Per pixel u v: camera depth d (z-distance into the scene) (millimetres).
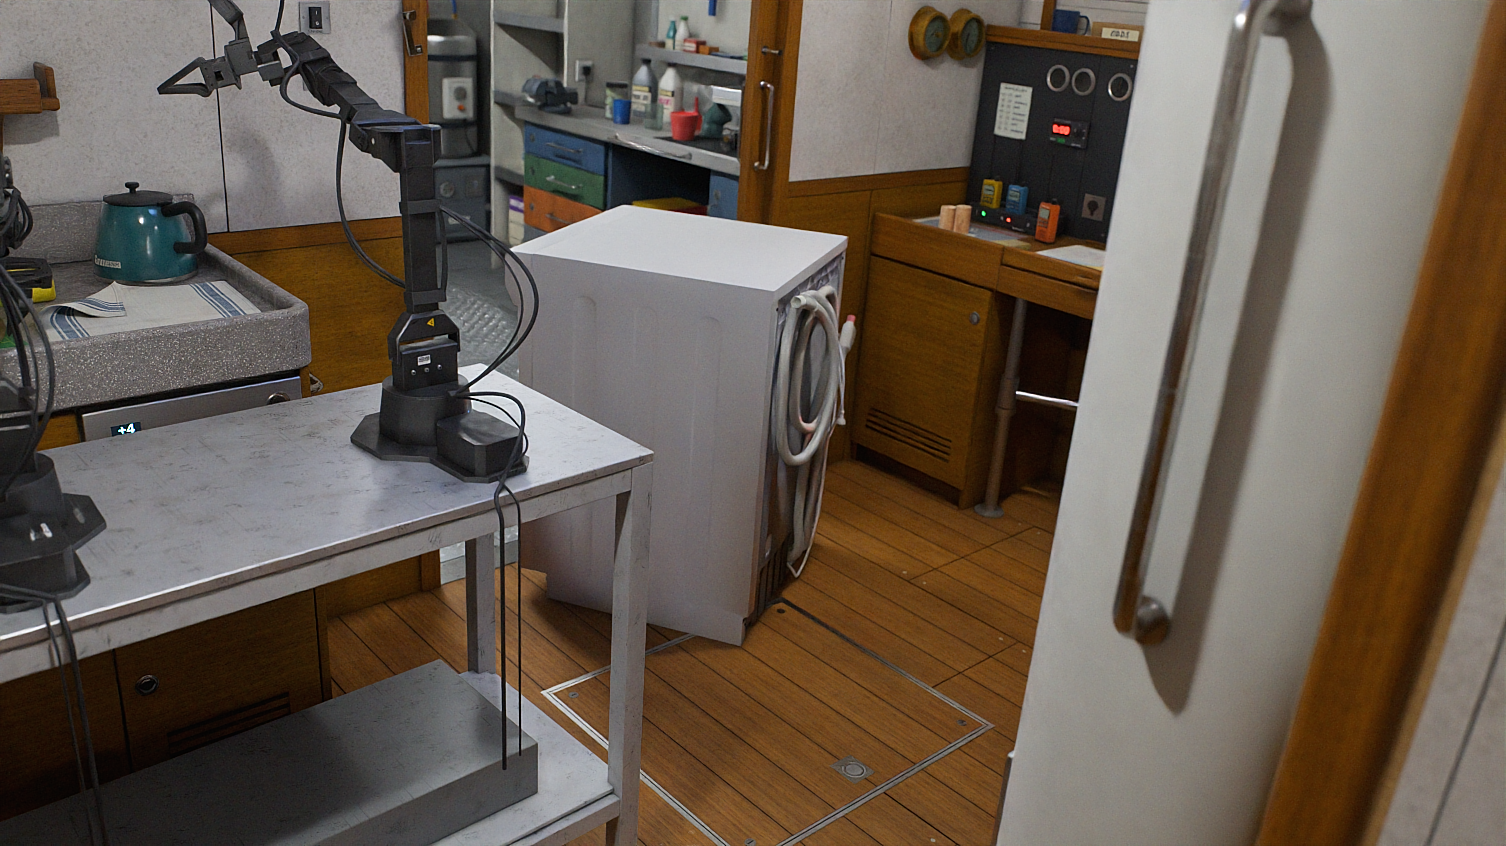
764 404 2566
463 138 6164
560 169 4806
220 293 2021
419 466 1639
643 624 1849
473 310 5180
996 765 2436
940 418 3564
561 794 1927
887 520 3497
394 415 1674
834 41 3275
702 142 4353
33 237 2084
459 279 5639
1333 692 804
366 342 2612
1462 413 709
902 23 3433
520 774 1884
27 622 1204
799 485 2973
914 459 3675
